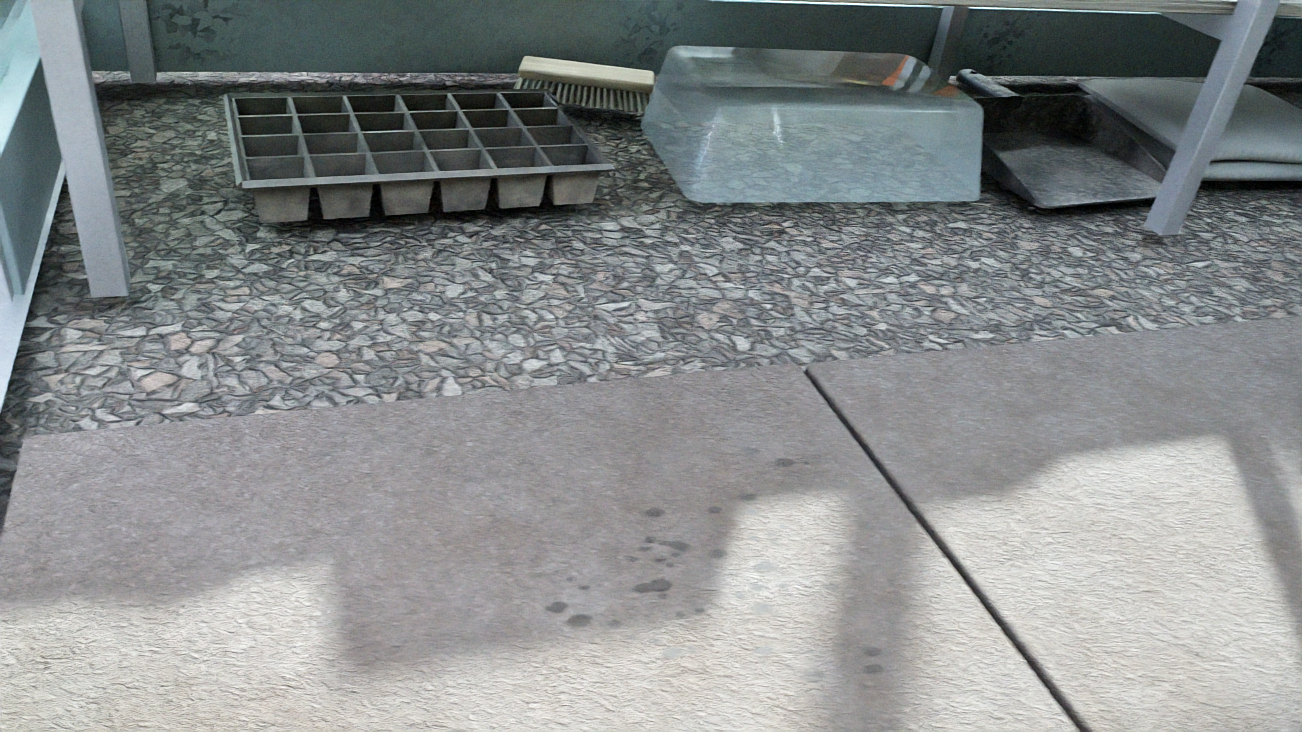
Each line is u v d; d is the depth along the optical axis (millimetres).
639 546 704
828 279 1108
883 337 1021
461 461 756
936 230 1245
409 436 772
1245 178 1435
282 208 1018
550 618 642
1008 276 1165
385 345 909
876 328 1034
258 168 1034
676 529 722
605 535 709
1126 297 1155
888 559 722
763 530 732
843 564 713
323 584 644
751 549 714
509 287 1017
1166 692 651
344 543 675
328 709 570
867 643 656
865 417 861
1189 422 913
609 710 591
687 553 704
